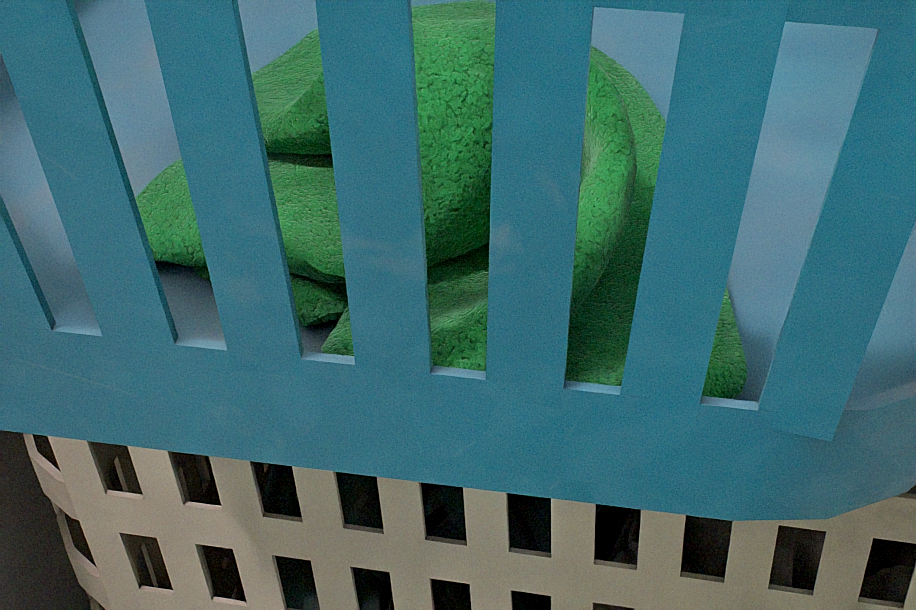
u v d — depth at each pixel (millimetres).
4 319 341
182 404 350
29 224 418
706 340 307
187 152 298
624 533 793
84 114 296
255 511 616
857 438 324
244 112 289
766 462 329
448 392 331
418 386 332
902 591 714
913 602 575
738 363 362
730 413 320
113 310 333
